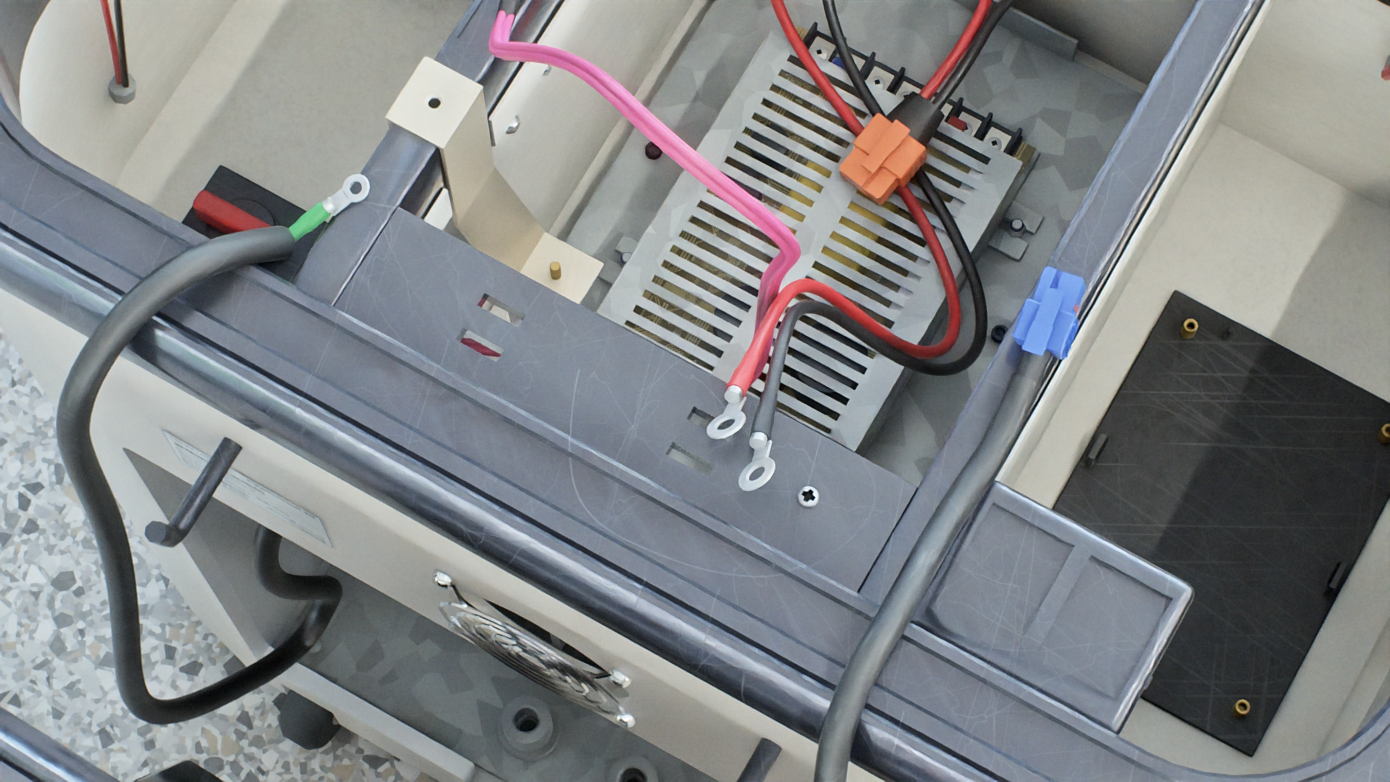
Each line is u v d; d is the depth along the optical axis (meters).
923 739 1.009
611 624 1.033
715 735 1.124
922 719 1.010
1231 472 1.277
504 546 1.031
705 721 1.110
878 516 1.041
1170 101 1.086
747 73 1.276
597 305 1.289
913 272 1.251
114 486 1.422
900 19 1.327
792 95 1.309
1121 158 1.080
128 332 1.035
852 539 1.039
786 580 1.029
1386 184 1.293
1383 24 1.175
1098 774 1.010
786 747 1.074
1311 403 1.285
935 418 1.275
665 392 1.054
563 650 1.189
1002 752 1.008
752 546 1.030
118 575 1.173
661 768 1.635
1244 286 1.304
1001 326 1.282
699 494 1.044
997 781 1.002
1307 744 1.247
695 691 1.070
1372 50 1.197
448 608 1.182
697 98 1.316
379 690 1.648
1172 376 1.289
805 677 1.012
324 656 1.653
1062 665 1.029
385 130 1.325
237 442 1.109
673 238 1.255
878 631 1.000
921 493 1.044
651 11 1.280
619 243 1.294
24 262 1.055
